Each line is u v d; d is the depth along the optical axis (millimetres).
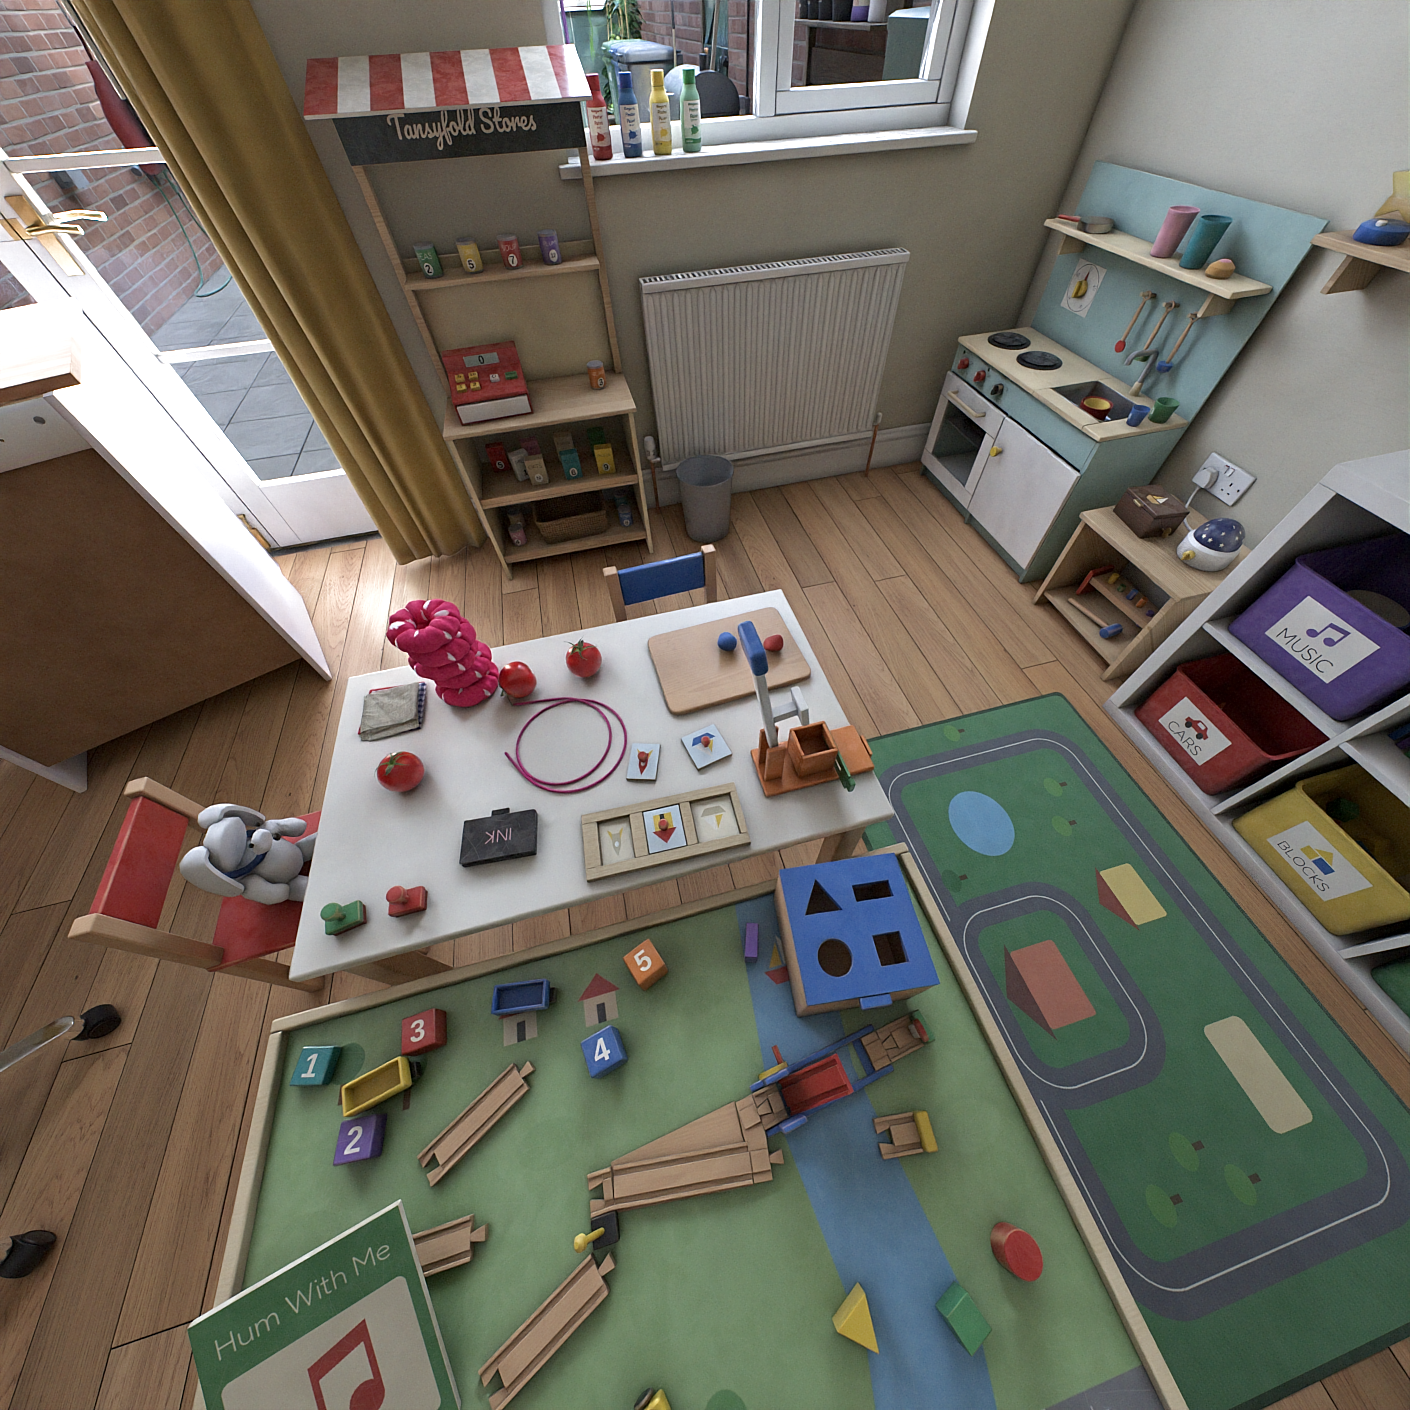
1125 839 1344
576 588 1978
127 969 1227
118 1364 869
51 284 1449
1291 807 1187
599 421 1956
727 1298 590
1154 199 1494
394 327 1591
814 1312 582
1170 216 1381
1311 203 1219
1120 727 1551
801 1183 645
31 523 1130
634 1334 576
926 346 2056
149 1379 858
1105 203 1623
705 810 829
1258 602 1167
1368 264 1123
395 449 1715
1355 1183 954
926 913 823
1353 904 1116
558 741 918
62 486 1122
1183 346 1505
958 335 2055
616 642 1054
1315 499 1017
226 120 1138
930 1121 677
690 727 928
